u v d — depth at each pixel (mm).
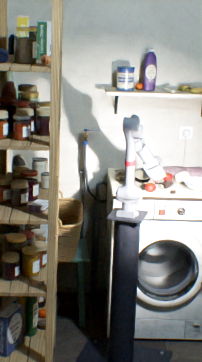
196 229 3698
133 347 3541
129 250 3360
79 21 4011
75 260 3877
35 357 3075
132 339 3512
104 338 3880
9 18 3994
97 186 4216
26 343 3191
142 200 3634
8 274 3016
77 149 4209
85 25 4018
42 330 3315
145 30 4037
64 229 3733
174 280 4099
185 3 4005
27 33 3018
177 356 3724
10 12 3986
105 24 4020
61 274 4419
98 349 3736
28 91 3156
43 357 3078
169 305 3760
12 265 3007
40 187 3301
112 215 3348
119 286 3414
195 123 4190
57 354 3695
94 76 4096
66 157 4219
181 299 3750
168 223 3684
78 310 4203
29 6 3980
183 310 3820
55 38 2647
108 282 3821
